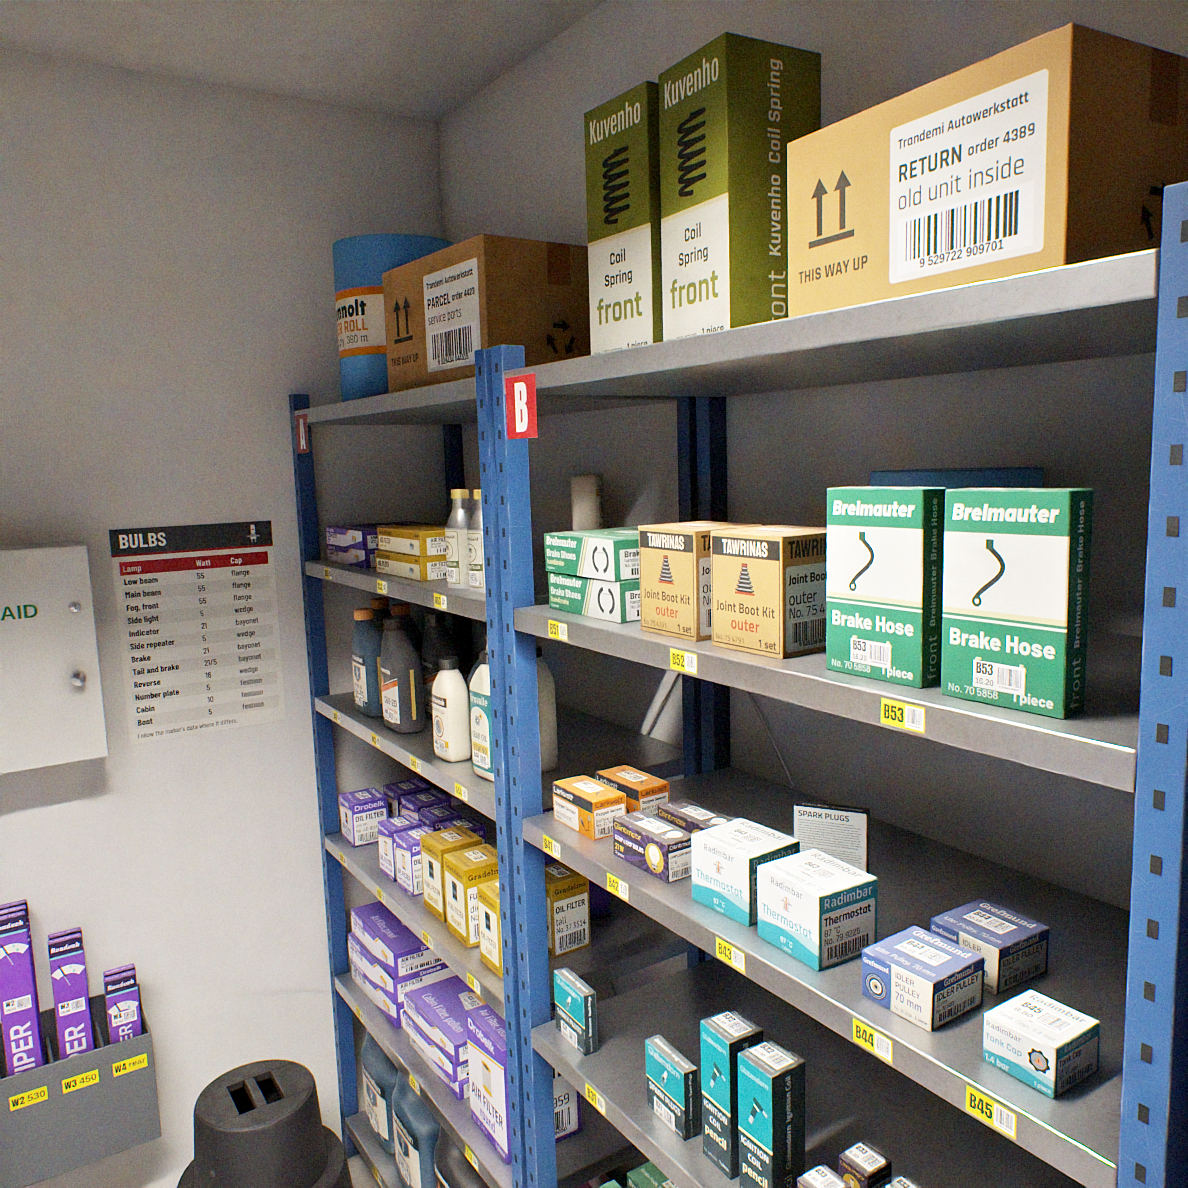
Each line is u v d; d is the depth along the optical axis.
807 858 1.179
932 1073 0.928
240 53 2.102
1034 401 1.252
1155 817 0.728
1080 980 1.055
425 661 2.180
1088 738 0.768
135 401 2.235
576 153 2.047
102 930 2.306
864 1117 1.389
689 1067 1.348
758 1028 1.278
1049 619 0.821
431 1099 2.056
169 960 2.396
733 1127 1.268
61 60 2.093
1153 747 0.724
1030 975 1.058
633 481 1.995
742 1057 1.220
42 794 2.209
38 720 2.058
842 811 1.290
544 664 1.811
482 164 2.384
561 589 1.488
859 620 0.994
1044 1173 1.272
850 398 1.503
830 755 1.613
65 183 2.118
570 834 1.509
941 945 1.035
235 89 2.285
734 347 1.055
